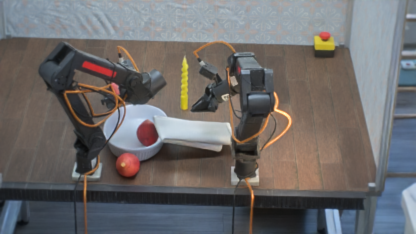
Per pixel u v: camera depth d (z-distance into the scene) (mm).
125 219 4421
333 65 3866
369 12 3514
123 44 3976
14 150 3314
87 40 3998
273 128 3467
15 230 4338
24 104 3566
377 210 4520
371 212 3210
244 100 2893
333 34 3986
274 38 3998
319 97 3655
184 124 3304
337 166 3276
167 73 3783
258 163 3281
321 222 4336
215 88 3207
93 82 3712
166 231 4355
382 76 3214
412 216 2896
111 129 3398
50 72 2950
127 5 3941
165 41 4006
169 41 4007
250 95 2900
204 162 3279
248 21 3965
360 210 3208
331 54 3912
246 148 3145
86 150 3177
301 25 3970
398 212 4510
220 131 3314
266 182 3190
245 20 3963
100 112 3531
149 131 3299
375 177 3228
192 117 3517
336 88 3714
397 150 4944
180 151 3331
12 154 3294
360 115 3554
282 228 4392
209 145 3299
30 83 3695
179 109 3561
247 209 4504
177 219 4430
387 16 3155
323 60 3899
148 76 3174
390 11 3105
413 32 5735
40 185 3154
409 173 4386
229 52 3938
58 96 2985
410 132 5089
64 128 3437
